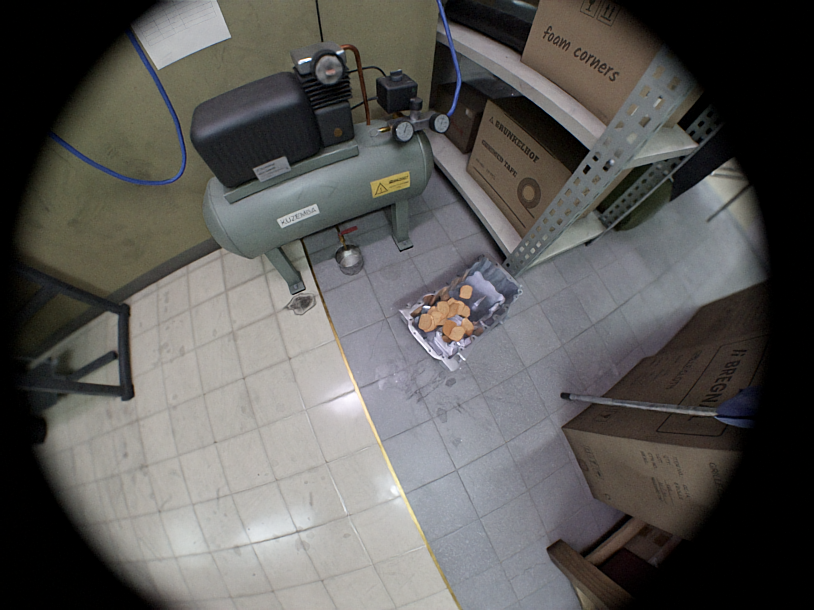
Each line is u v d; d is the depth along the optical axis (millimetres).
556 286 941
